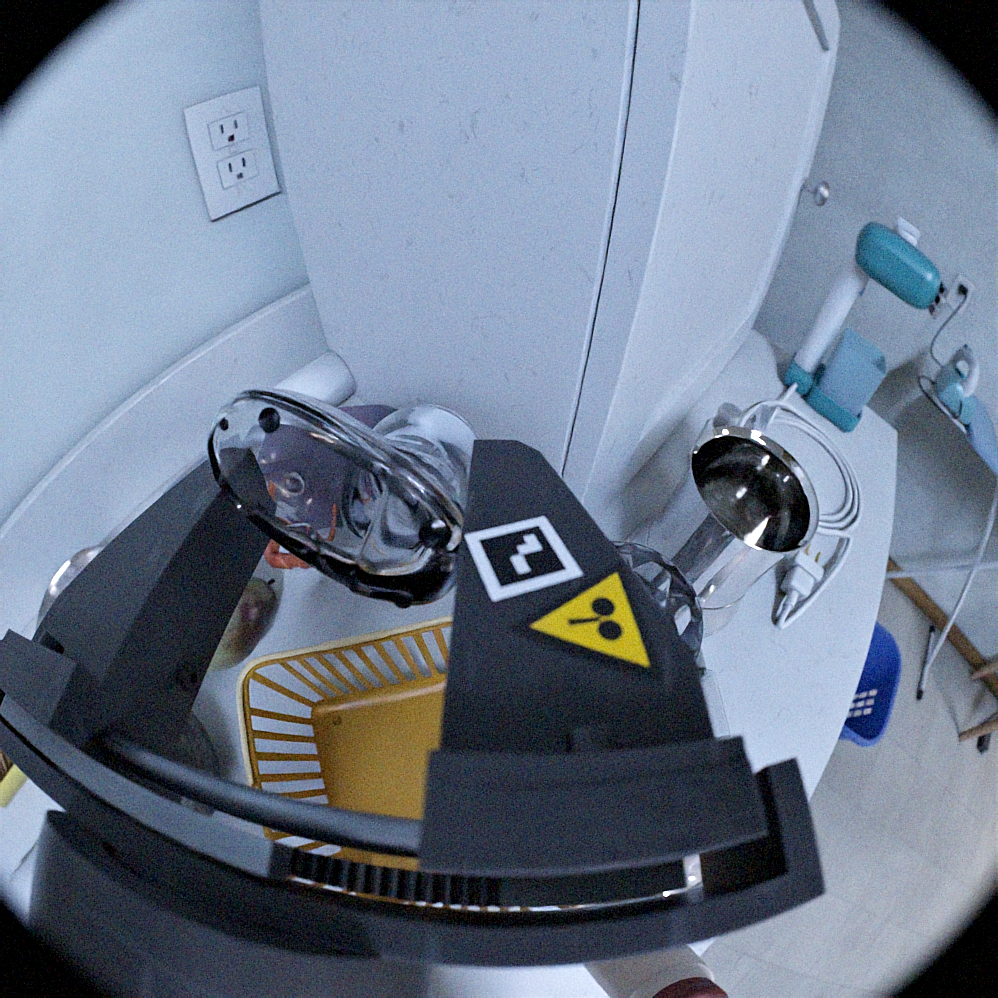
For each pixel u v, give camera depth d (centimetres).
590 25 6.6
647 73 7.3
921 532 103.4
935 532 97.7
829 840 72.2
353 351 34.2
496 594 6.1
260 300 34.0
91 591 5.8
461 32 8.7
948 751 76.2
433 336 24.4
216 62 13.7
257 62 16.2
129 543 6.9
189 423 33.7
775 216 28.1
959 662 97.0
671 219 11.6
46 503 23.0
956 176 32.1
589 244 13.4
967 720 80.5
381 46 10.6
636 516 33.2
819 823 76.8
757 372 45.7
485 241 16.6
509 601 6.0
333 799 20.3
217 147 19.9
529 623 5.7
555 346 18.2
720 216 17.2
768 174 19.5
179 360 30.4
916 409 86.2
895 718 91.4
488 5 7.2
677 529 22.9
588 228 12.9
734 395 42.6
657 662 5.1
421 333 25.1
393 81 12.1
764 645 26.7
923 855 53.2
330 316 33.0
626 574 6.3
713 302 26.1
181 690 6.3
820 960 42.4
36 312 15.8
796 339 110.0
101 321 21.8
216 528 8.2
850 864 64.1
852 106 43.3
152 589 5.9
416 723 23.9
